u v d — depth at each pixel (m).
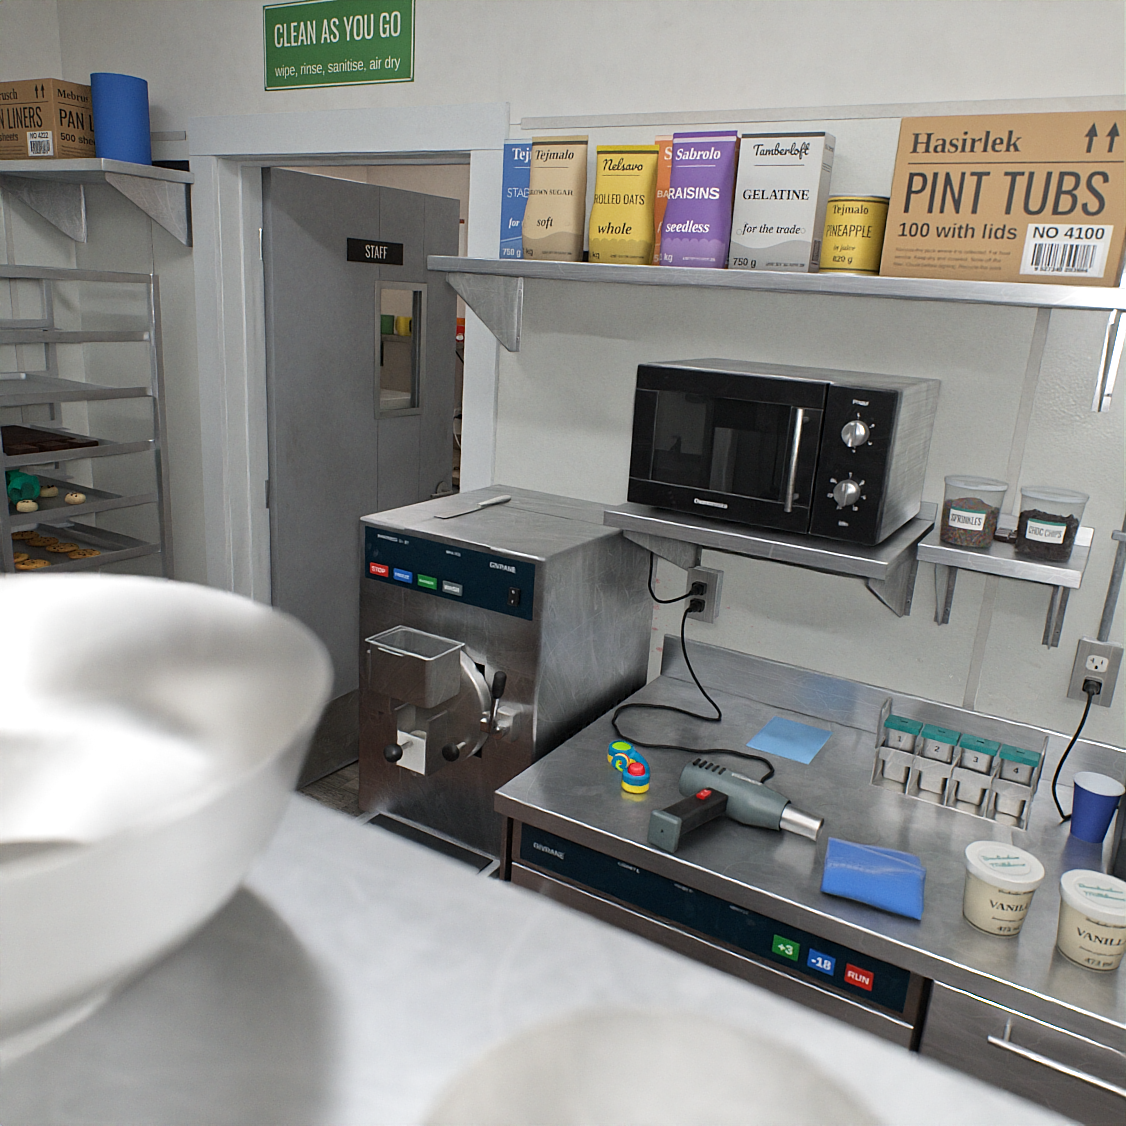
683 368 1.683
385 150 2.335
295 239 2.878
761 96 1.873
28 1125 0.285
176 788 0.423
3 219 2.846
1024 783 1.671
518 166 2.055
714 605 2.100
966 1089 0.320
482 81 2.180
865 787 1.771
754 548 1.647
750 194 1.814
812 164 1.746
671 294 2.052
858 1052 0.333
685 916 1.562
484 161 2.200
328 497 3.202
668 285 1.990
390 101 2.320
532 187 1.916
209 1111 0.294
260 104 2.532
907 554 1.672
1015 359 1.739
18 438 2.663
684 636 2.205
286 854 0.426
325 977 0.353
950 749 1.726
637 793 1.698
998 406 1.769
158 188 2.634
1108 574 1.733
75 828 0.421
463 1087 0.241
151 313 2.695
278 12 2.436
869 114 1.778
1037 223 1.441
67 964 0.264
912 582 1.912
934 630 1.912
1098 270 1.413
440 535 1.851
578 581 1.863
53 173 2.638
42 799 0.426
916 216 1.524
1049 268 1.445
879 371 1.865
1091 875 1.350
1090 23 1.581
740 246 1.844
